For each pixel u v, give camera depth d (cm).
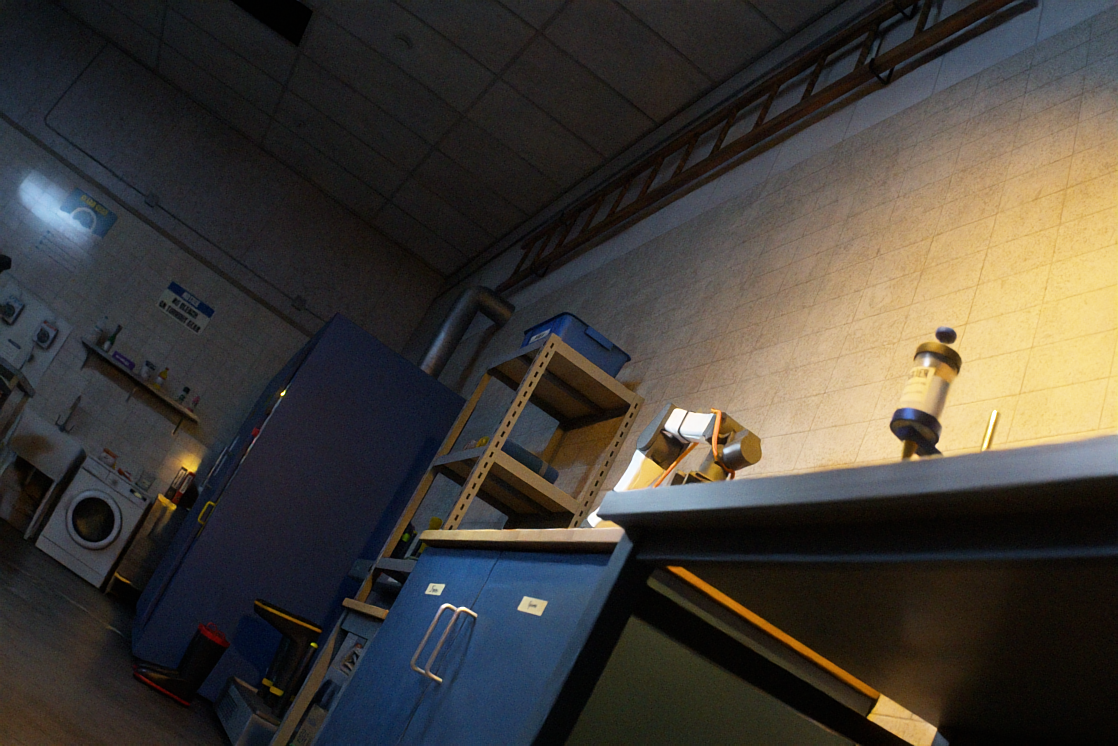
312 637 398.2
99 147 753.8
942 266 217.2
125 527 670.2
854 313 241.4
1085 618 72.5
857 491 74.5
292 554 458.5
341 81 656.7
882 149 280.0
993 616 82.5
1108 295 160.1
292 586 455.9
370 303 840.6
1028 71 227.6
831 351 240.7
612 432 333.7
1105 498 55.1
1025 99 222.1
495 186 688.4
